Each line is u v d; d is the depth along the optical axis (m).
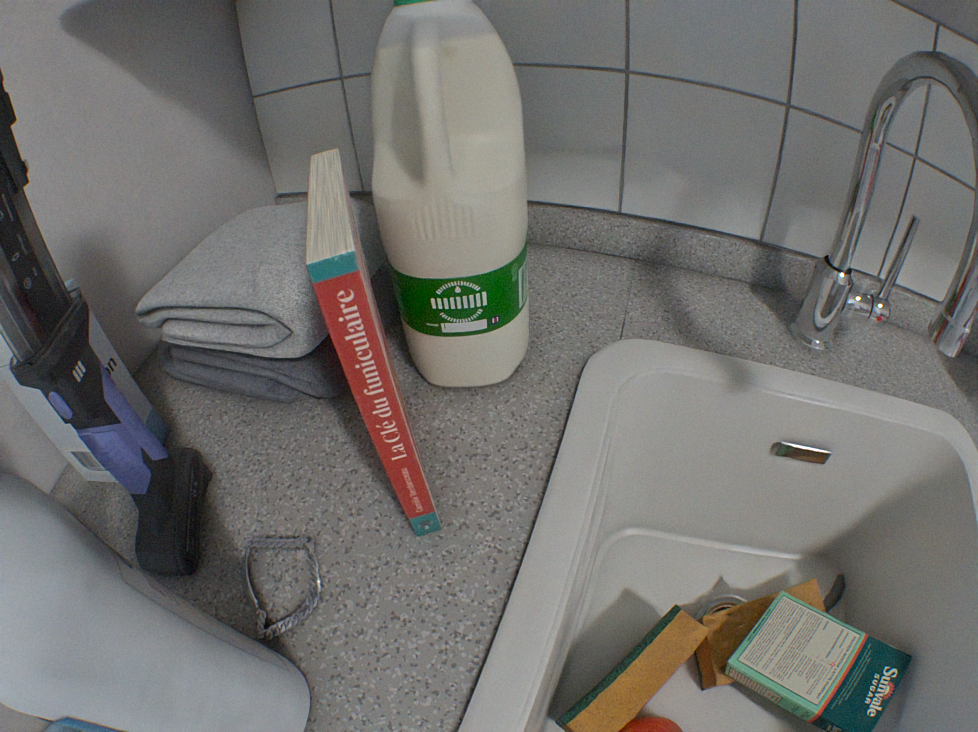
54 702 0.052
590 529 0.294
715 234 0.422
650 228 0.438
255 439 0.333
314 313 0.298
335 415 0.347
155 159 0.359
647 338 0.386
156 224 0.391
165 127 0.354
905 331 0.378
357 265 0.144
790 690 0.266
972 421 0.282
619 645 0.415
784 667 0.286
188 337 0.317
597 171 0.422
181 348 0.360
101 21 0.204
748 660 0.309
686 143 0.368
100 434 0.194
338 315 0.154
